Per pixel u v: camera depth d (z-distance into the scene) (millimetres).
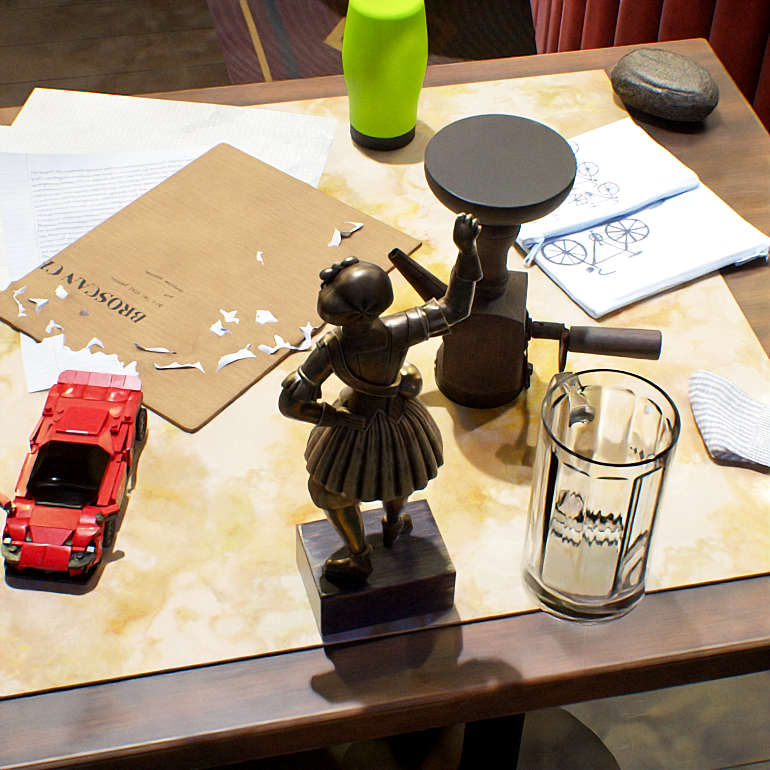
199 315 1265
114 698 1020
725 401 1195
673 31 2087
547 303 1293
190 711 1014
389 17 1340
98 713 1012
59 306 1269
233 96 1495
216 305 1273
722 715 1921
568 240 1338
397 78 1385
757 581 1099
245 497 1138
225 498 1137
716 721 1915
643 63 1474
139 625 1056
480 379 1189
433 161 1080
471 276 911
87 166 1400
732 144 1460
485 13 3017
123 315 1263
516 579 1091
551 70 1538
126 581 1082
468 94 1501
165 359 1229
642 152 1415
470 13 3016
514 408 1207
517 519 1129
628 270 1308
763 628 1071
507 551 1108
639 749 1884
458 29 2975
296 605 1071
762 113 2097
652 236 1344
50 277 1292
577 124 1470
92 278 1293
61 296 1275
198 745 1003
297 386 930
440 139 1097
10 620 1057
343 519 999
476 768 1715
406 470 966
